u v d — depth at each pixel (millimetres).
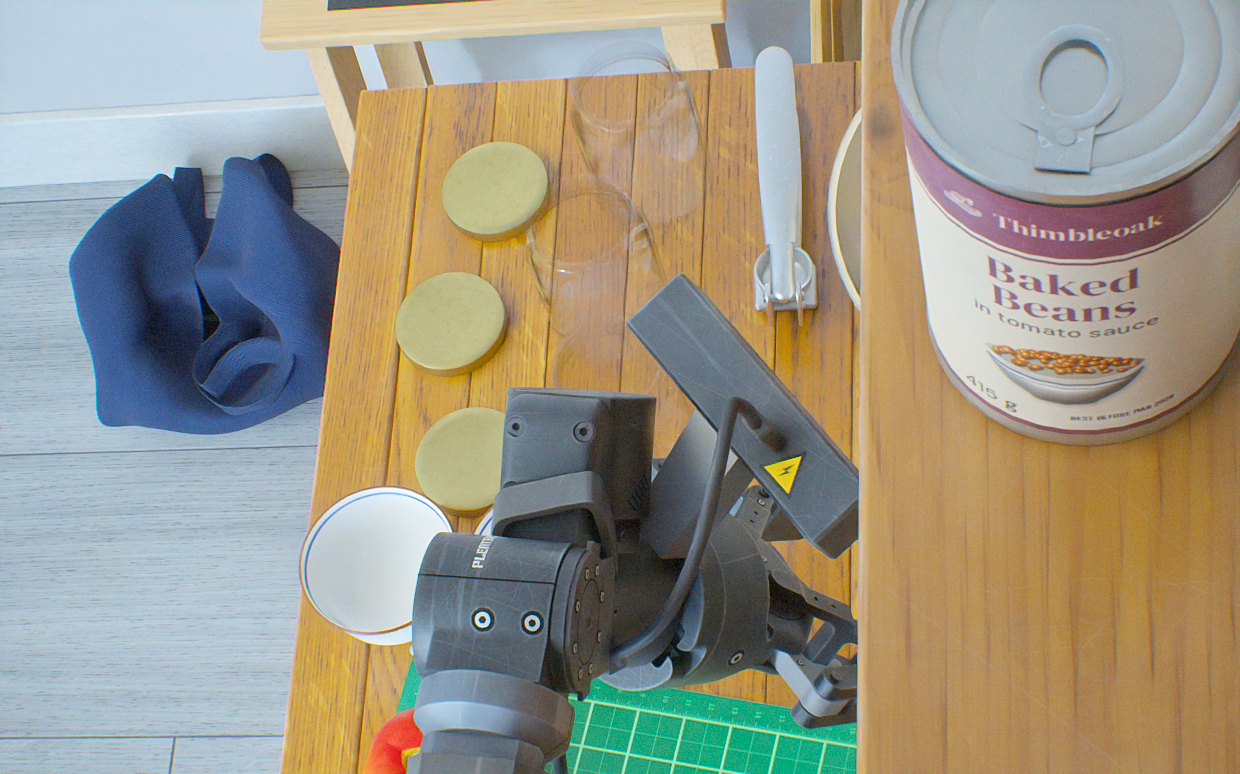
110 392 2485
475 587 884
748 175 1490
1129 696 553
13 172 2697
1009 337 547
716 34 2169
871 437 593
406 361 1469
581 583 888
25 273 2667
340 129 2279
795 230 1414
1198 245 517
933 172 511
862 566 579
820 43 1885
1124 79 500
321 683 1382
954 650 565
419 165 1535
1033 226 501
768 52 1456
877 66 642
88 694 2422
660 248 1477
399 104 1557
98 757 2389
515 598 880
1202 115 495
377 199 1526
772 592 1048
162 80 2554
